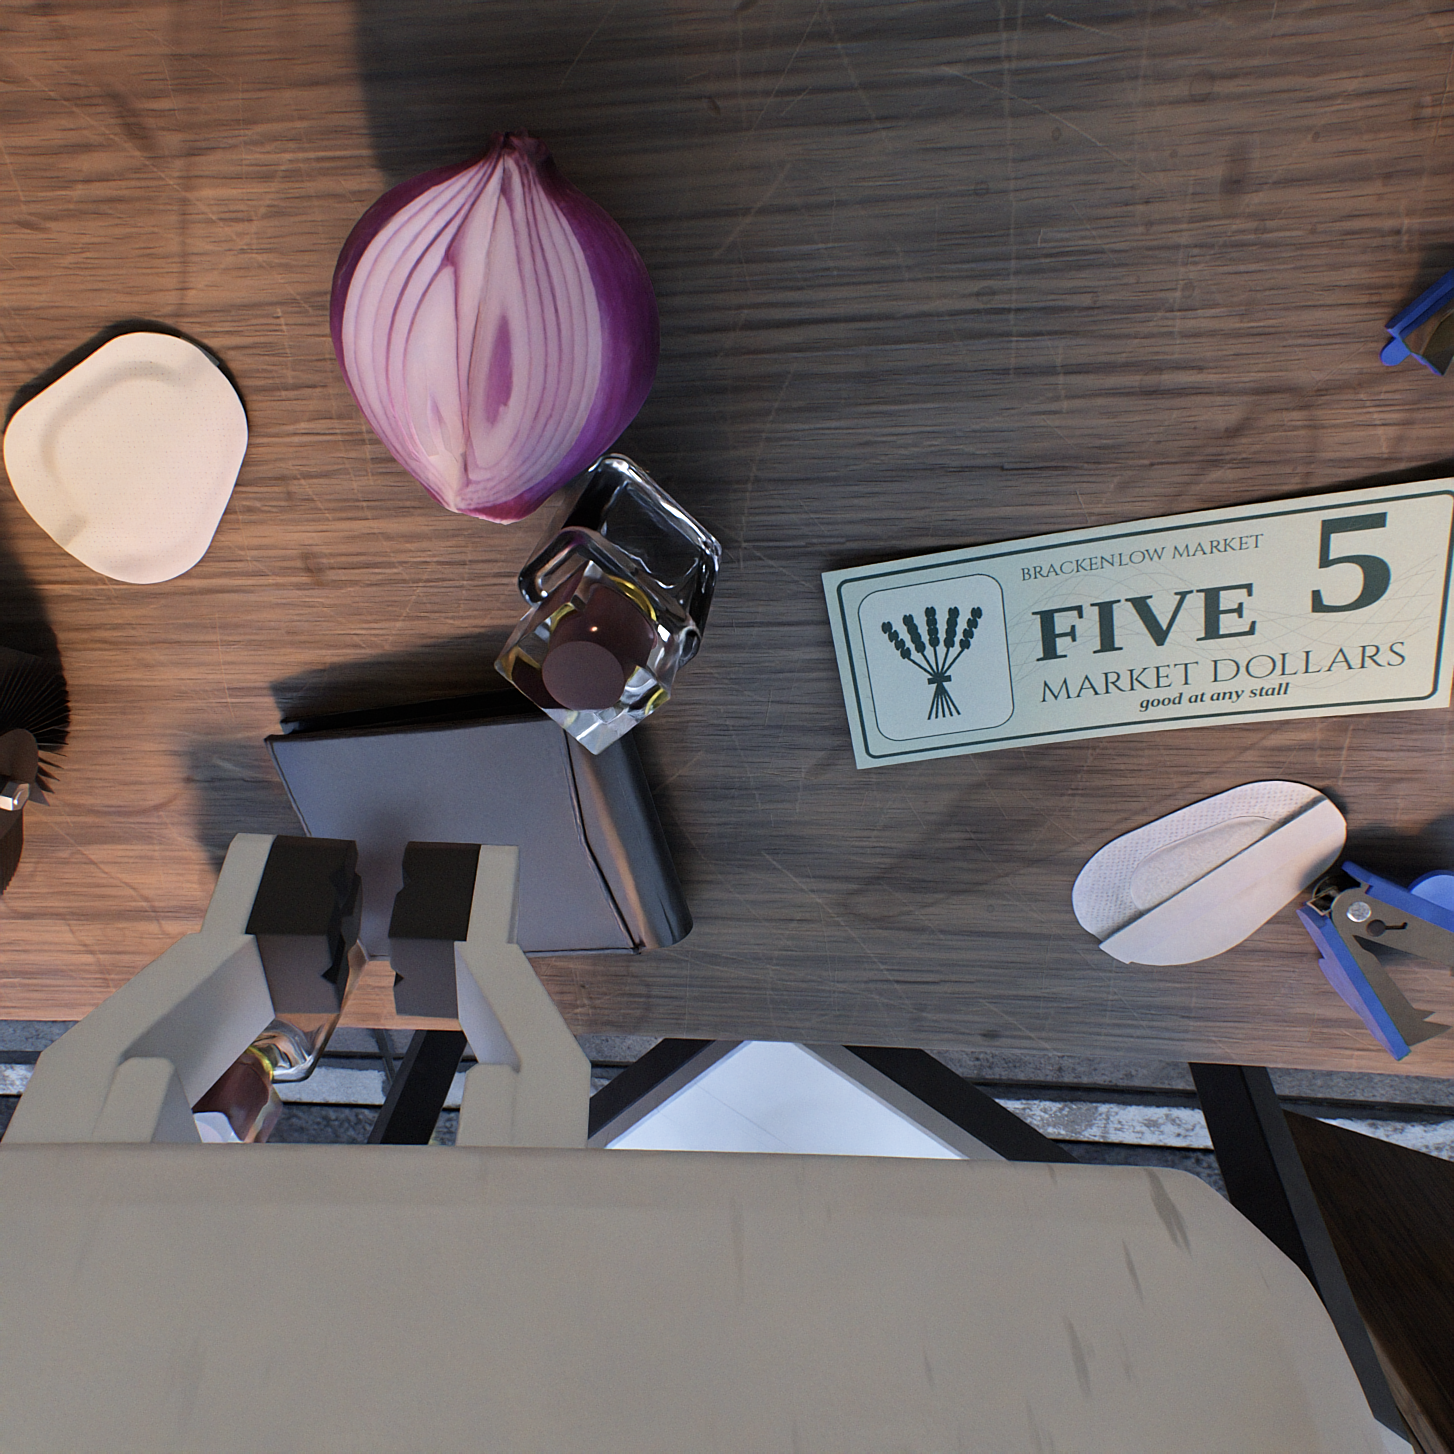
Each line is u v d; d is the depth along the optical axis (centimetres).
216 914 14.6
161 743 39.3
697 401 31.0
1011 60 26.3
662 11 26.6
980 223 28.0
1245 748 34.5
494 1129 12.8
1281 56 25.7
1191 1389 11.0
